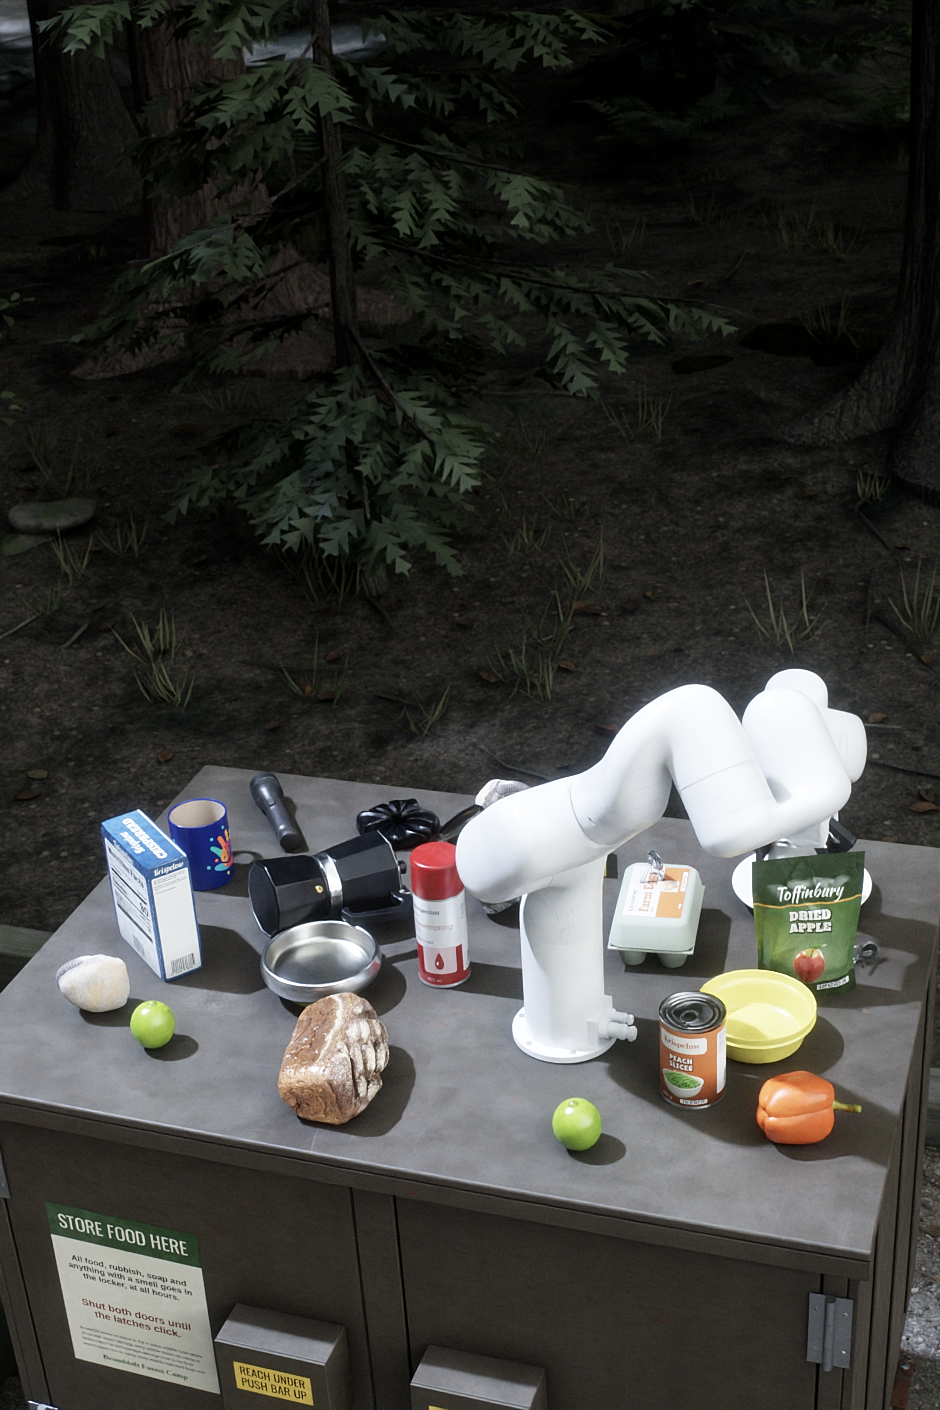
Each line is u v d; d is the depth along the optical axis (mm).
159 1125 2201
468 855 2120
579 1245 2108
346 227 4930
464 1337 2236
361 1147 2138
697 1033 2105
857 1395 2113
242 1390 2314
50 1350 2518
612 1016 2269
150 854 2410
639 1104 2169
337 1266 2255
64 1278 2439
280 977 2357
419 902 2355
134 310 5278
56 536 6297
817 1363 2082
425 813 2742
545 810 2018
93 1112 2230
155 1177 2295
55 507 6285
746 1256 1986
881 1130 2096
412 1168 2100
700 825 1905
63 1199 2371
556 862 2023
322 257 5649
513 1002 2362
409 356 5656
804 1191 2019
